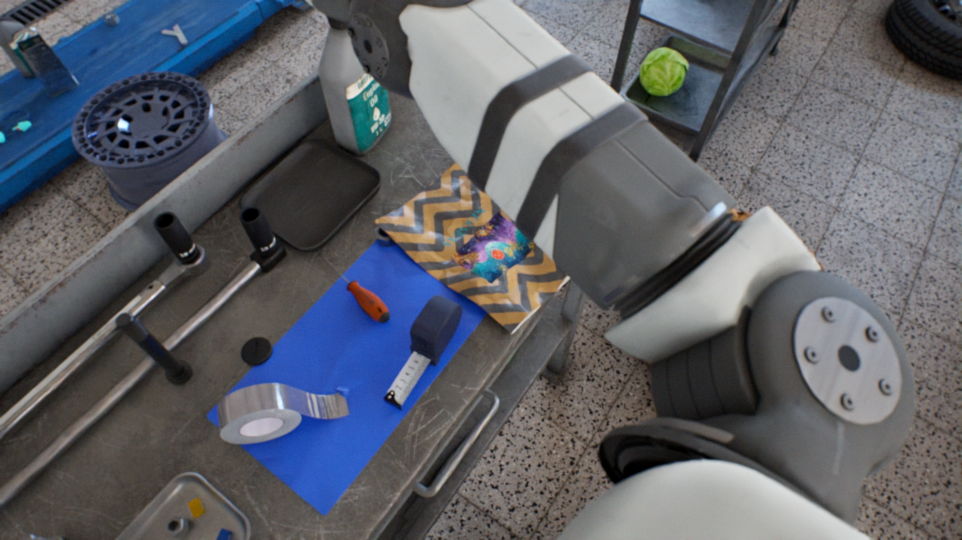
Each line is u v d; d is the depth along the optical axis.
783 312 0.271
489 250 0.848
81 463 0.699
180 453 0.707
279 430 0.703
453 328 0.773
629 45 1.833
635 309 0.304
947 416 1.629
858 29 2.547
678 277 0.286
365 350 0.781
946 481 1.535
